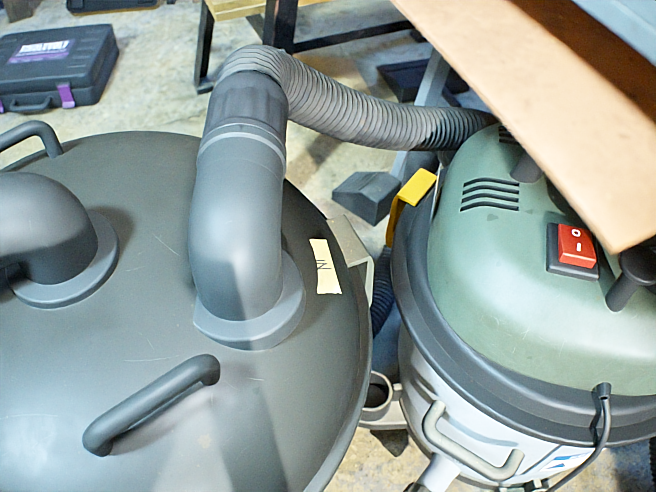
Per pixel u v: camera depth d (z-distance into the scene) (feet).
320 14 6.106
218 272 1.232
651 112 0.722
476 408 1.883
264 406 1.321
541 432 1.785
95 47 5.046
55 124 4.913
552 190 1.899
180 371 1.145
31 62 4.928
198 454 1.229
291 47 3.382
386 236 2.634
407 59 5.571
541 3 0.894
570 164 0.662
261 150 1.344
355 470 3.102
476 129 2.540
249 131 1.354
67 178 1.627
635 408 1.751
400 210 2.523
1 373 1.233
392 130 2.246
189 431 1.239
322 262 1.615
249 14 3.569
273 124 1.434
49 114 5.007
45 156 1.766
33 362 1.249
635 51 0.820
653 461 2.870
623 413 1.750
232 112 1.407
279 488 1.314
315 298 1.526
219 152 1.321
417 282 2.086
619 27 0.553
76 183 1.606
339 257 1.717
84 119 4.950
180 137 1.896
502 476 1.992
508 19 0.854
